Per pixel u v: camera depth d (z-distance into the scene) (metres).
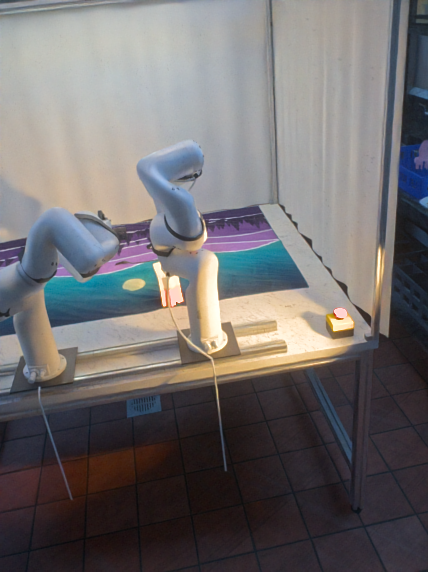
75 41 2.251
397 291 2.805
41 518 2.119
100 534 2.033
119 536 2.014
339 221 1.844
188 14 2.264
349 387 2.623
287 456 2.278
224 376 1.616
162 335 1.747
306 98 2.027
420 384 2.591
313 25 1.787
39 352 1.506
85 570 1.906
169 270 1.519
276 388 2.671
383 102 1.296
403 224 3.275
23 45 2.223
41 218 1.226
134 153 2.507
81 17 2.216
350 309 1.776
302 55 1.980
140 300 1.962
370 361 1.663
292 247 2.235
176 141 2.500
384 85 1.277
